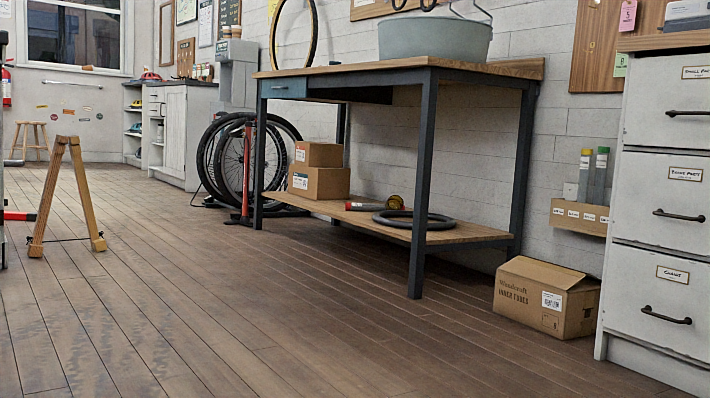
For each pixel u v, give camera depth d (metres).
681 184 1.473
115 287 2.104
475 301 2.200
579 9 2.220
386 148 3.267
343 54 3.623
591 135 2.204
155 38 7.092
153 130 5.700
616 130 2.121
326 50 3.791
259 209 3.332
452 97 2.822
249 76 4.569
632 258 1.582
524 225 2.472
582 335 1.886
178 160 4.897
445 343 1.747
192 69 5.928
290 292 2.167
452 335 1.819
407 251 3.017
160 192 4.683
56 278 2.183
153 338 1.651
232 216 3.647
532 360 1.661
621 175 1.604
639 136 1.561
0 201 2.224
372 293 2.219
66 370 1.423
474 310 2.088
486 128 2.642
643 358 1.613
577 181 2.256
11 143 6.493
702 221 1.431
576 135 2.258
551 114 2.351
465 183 2.757
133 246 2.757
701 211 1.435
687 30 1.492
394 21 2.201
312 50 3.718
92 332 1.671
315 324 1.844
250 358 1.552
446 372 1.539
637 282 1.571
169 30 6.575
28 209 3.568
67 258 2.470
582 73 2.212
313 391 1.384
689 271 1.461
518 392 1.450
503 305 2.041
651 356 1.594
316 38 3.701
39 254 2.456
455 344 1.744
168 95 5.100
